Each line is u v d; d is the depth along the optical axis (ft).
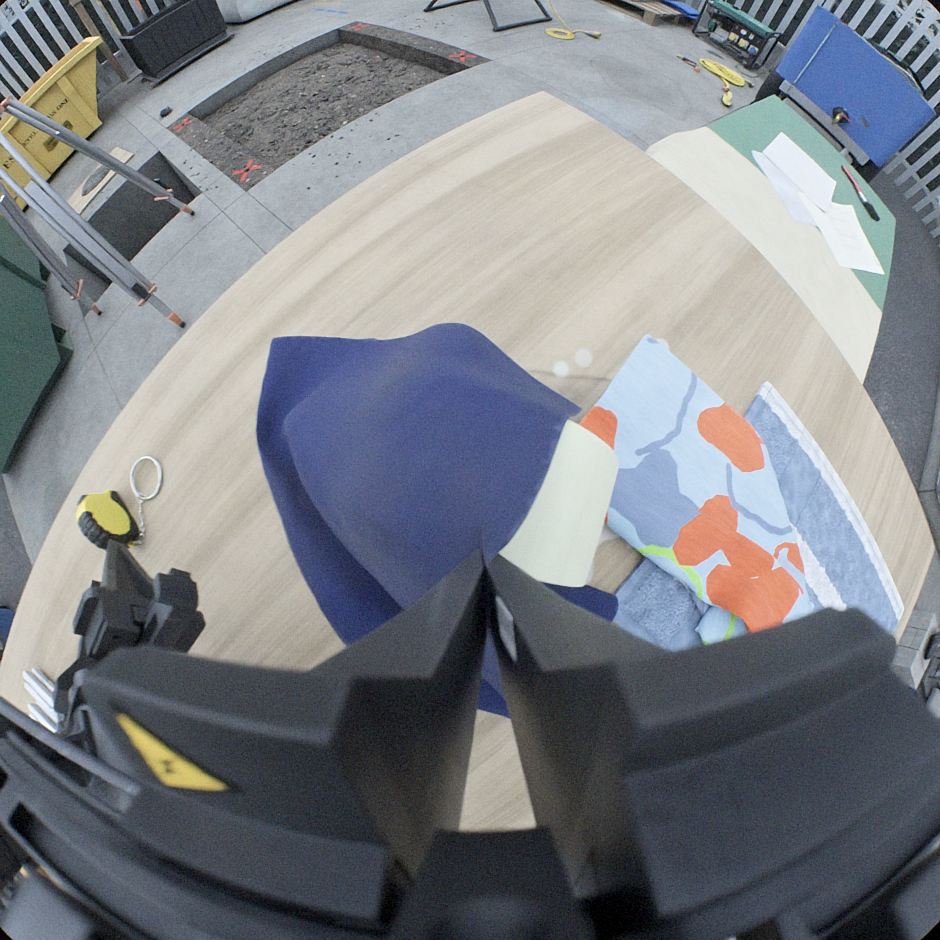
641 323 0.761
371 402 0.462
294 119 4.691
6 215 1.406
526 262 0.771
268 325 0.744
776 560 0.592
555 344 0.749
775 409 0.731
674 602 0.678
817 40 1.786
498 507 0.320
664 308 0.767
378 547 0.403
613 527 0.666
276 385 0.700
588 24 4.902
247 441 0.714
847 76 1.948
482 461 0.347
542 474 0.319
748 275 0.791
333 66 4.959
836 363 0.773
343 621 0.609
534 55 4.546
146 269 3.860
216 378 0.728
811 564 0.692
